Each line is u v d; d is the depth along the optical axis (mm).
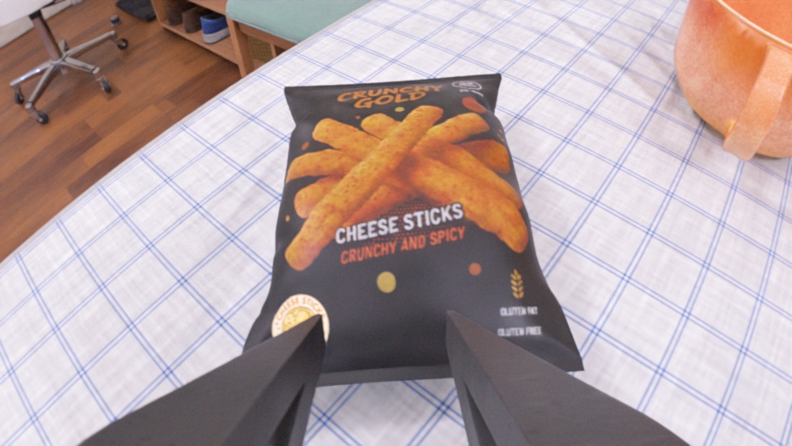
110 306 170
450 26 282
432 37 274
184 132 232
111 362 155
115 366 154
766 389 136
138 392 148
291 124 230
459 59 259
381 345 131
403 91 194
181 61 1646
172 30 1745
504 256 136
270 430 74
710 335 151
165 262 182
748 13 220
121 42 1722
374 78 250
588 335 156
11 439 135
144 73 1620
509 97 236
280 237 151
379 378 129
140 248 187
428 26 283
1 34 1936
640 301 162
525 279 135
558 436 56
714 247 174
